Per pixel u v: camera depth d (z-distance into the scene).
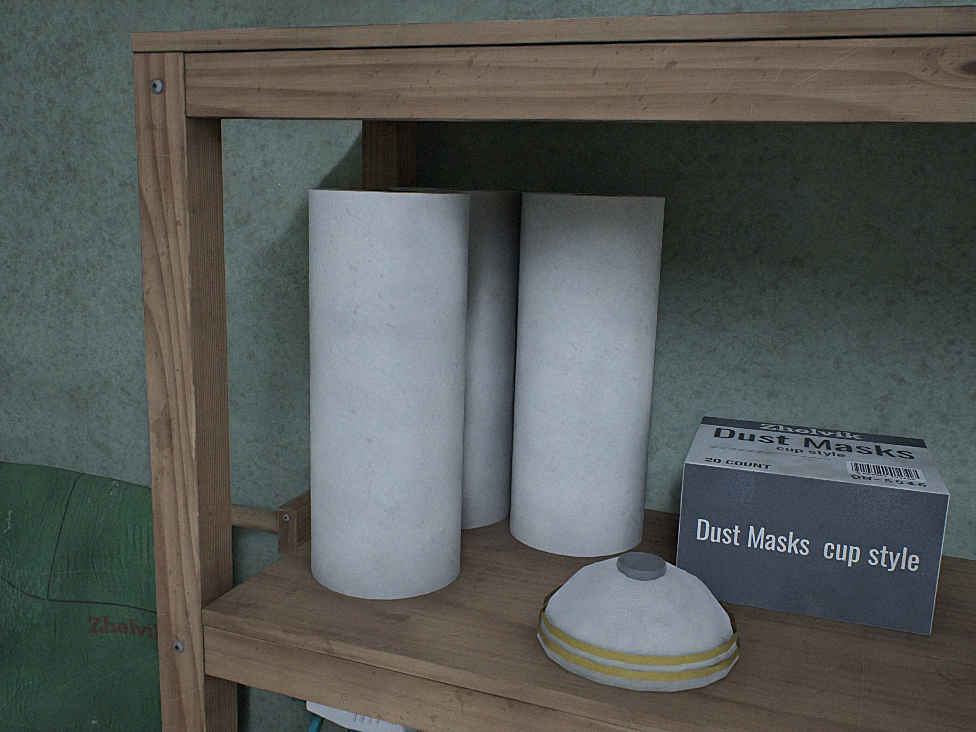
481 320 0.756
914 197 0.752
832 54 0.434
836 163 0.769
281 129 0.954
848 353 0.792
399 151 0.839
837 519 0.631
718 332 0.829
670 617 0.556
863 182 0.764
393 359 0.621
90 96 1.034
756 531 0.650
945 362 0.766
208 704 0.654
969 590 0.698
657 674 0.544
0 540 1.051
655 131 0.818
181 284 0.591
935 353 0.767
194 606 0.635
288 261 0.979
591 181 0.846
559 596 0.598
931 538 0.614
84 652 1.024
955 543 0.788
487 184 0.883
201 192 0.591
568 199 0.688
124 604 1.014
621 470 0.733
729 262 0.815
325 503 0.659
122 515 0.994
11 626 1.038
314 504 0.673
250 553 1.067
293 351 0.996
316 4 0.915
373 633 0.606
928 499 0.610
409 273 0.612
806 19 0.433
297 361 0.997
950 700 0.548
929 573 0.618
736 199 0.803
